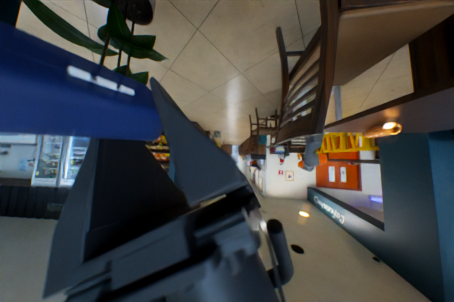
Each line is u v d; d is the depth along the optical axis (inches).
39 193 106.21
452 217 50.88
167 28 33.27
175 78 55.49
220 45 38.04
